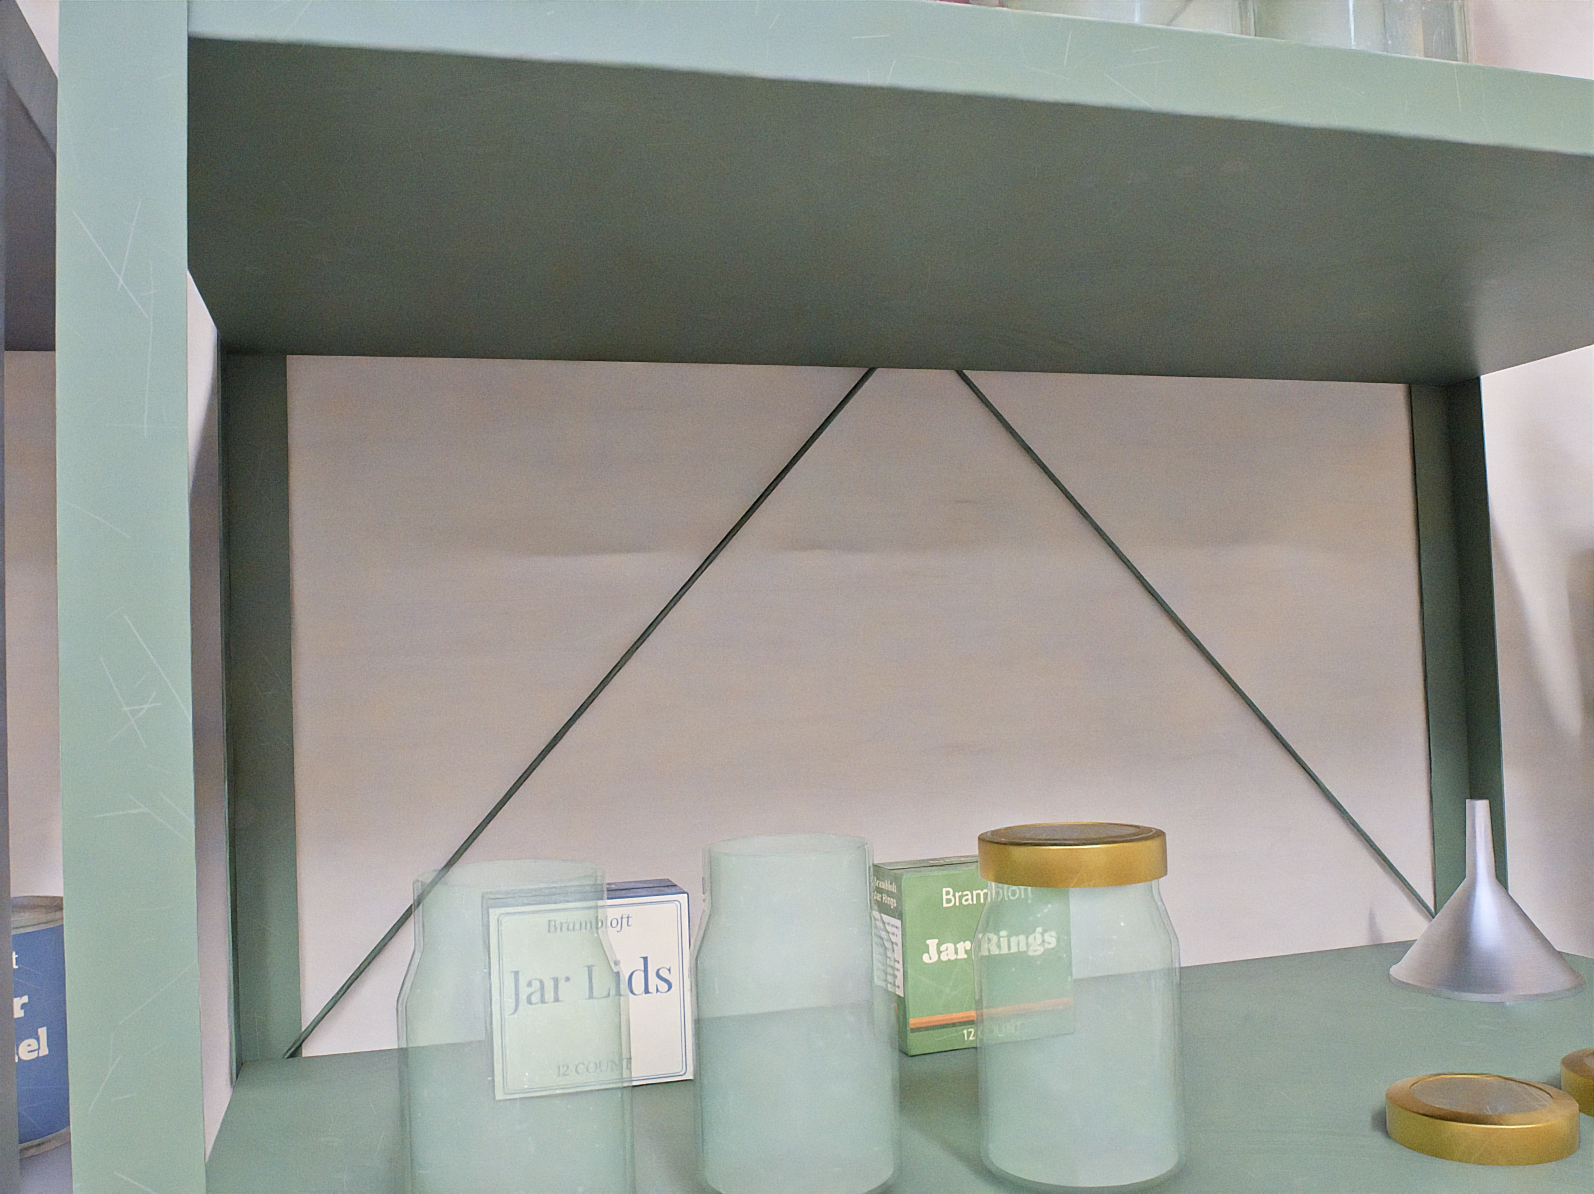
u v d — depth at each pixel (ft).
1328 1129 1.868
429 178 1.625
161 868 1.189
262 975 2.418
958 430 2.846
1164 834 1.737
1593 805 3.241
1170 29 1.510
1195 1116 1.949
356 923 2.483
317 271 1.977
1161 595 2.954
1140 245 1.997
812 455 2.759
